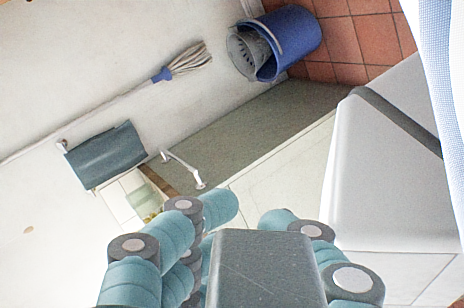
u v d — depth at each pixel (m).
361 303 0.129
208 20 1.914
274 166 1.553
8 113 1.595
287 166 1.593
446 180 0.632
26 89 1.609
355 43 1.613
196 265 0.171
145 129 1.882
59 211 1.773
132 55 1.783
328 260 0.153
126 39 1.756
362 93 0.743
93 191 1.757
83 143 1.710
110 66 1.748
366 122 0.709
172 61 1.874
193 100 1.964
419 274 0.678
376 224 0.596
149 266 0.130
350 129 0.702
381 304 0.136
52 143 1.701
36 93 1.630
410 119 0.701
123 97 1.747
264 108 1.927
